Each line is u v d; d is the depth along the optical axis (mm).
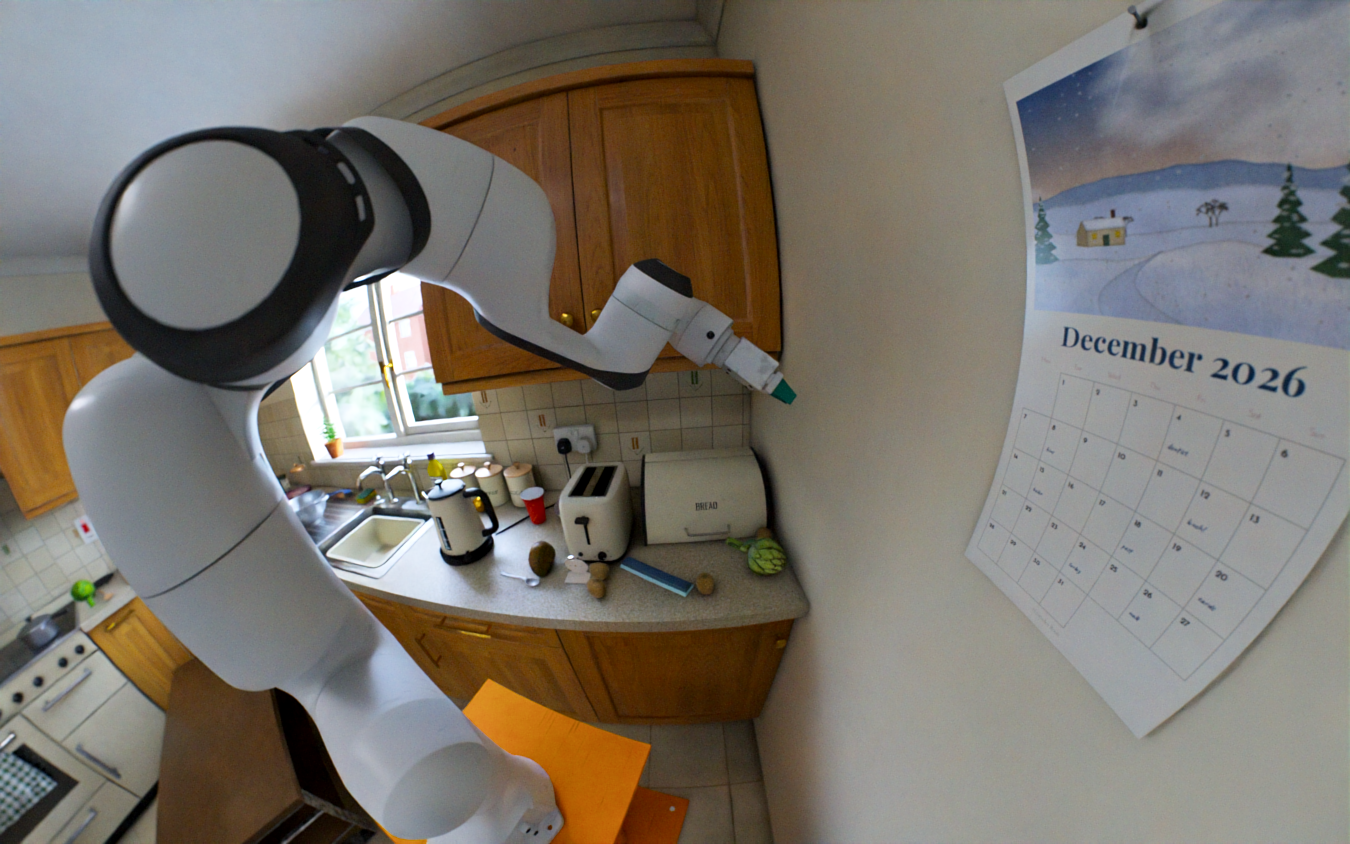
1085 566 85
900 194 244
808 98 338
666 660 723
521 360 741
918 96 156
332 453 1250
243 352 58
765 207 600
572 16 518
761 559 670
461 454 1197
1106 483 79
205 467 66
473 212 156
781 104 428
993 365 180
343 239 85
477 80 689
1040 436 134
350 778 79
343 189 78
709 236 633
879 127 229
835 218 392
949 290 217
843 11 170
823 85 288
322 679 126
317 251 72
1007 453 166
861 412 417
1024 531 143
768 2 291
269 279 57
